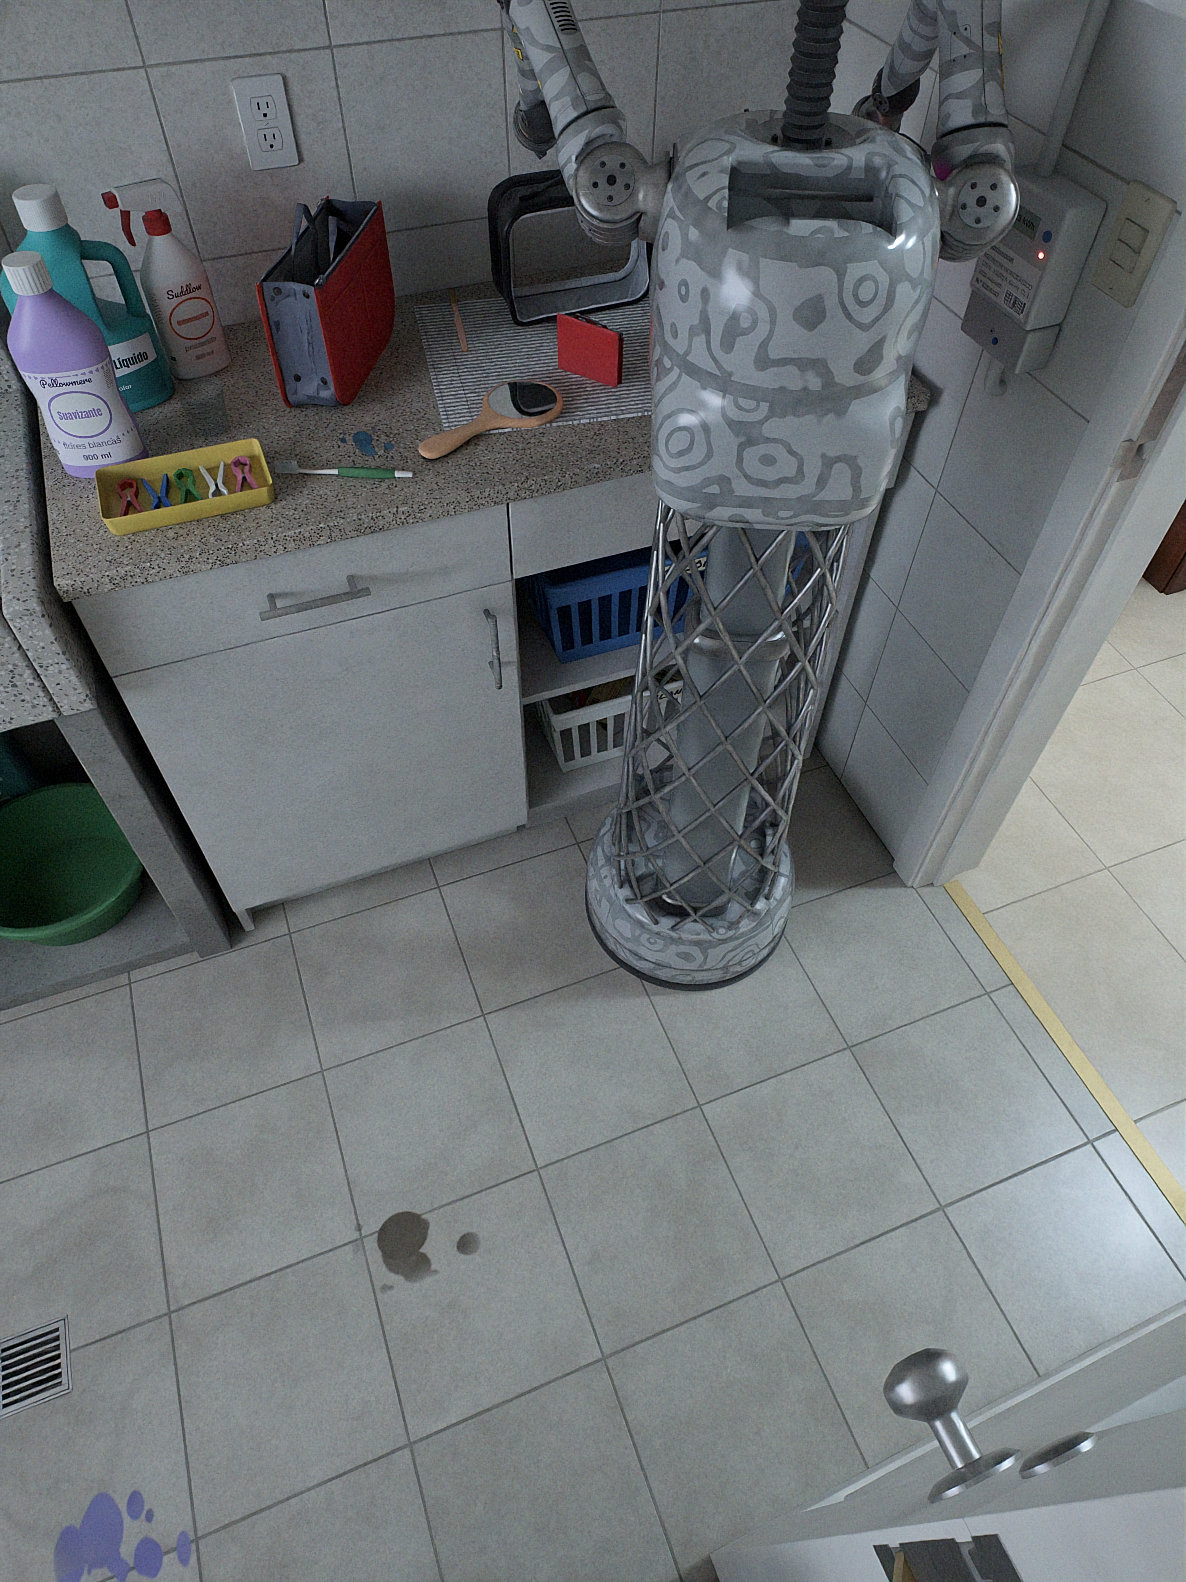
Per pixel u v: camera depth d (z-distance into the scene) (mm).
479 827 1942
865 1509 777
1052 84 1193
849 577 1837
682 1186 1662
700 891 1720
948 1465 863
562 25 1012
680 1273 1579
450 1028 1830
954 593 1640
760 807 1898
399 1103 1742
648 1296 1558
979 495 1516
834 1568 719
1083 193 1177
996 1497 471
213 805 1627
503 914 1980
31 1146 1689
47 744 2098
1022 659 1527
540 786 2030
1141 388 1180
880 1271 1585
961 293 1432
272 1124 1717
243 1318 1532
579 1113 1735
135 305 1380
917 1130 1724
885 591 1826
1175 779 2214
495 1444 1437
